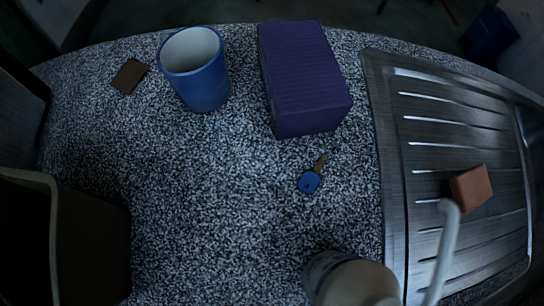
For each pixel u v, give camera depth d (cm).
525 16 83.0
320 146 29.9
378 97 32.1
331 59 25.0
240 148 29.6
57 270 11.0
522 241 25.5
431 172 29.4
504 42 112.6
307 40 25.8
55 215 12.0
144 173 28.3
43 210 23.1
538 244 24.2
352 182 28.6
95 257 17.2
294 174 28.7
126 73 32.0
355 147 29.9
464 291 23.5
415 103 32.9
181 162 28.9
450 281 24.4
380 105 31.7
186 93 25.4
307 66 24.6
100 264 17.9
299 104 23.1
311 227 26.9
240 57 33.8
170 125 30.3
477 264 25.1
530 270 22.6
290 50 25.2
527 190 28.4
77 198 15.7
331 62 24.9
